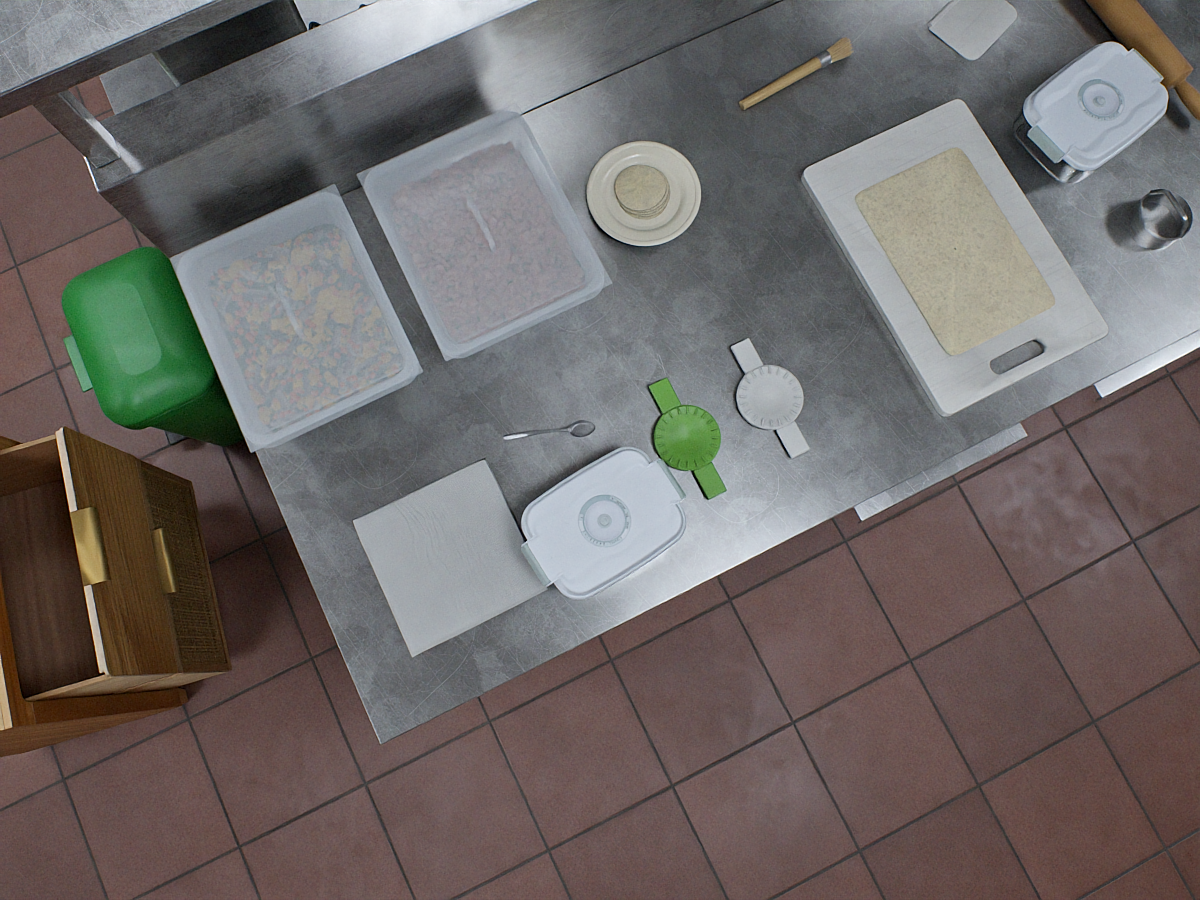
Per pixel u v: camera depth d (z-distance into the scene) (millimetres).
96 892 2065
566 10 1383
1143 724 2135
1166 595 2197
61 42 880
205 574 2095
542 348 1493
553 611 1406
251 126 1296
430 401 1476
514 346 1494
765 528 1432
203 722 2143
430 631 1397
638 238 1513
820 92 1588
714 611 2193
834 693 2153
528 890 2065
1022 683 2156
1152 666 2162
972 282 1490
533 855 2081
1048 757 2121
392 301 1511
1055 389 1477
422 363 1489
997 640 2177
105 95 2484
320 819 2098
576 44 1472
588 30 1453
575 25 1426
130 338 1814
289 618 2192
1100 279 1516
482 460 1451
